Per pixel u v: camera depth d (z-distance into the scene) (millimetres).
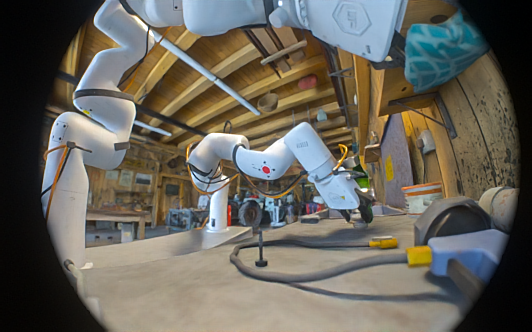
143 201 4894
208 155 448
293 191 11388
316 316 85
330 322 77
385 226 361
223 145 440
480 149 237
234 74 3096
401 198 708
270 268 175
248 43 2404
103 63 214
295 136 327
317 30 156
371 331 61
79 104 188
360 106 1786
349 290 112
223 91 3593
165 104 3794
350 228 397
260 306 99
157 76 2562
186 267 164
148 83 2682
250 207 5458
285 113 4722
